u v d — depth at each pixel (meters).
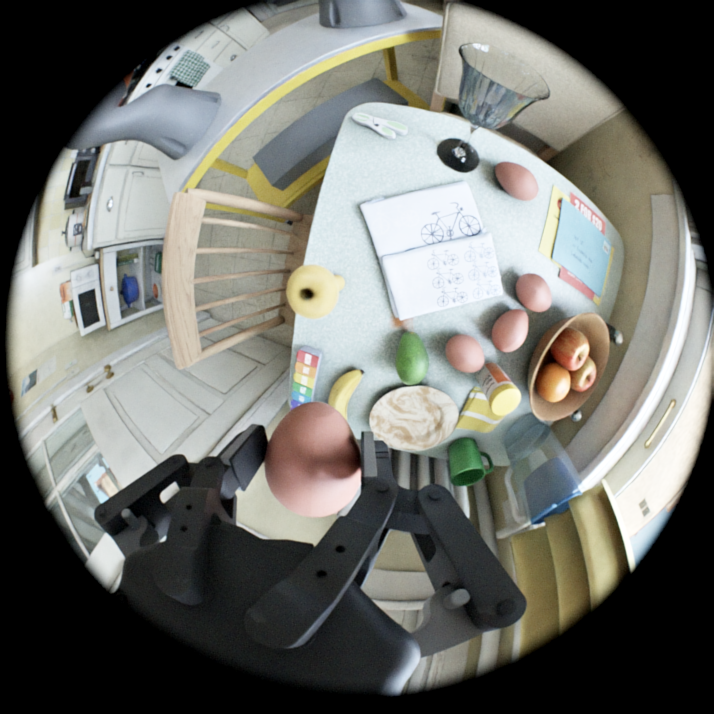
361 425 0.448
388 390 0.397
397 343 0.356
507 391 0.248
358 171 0.254
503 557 0.255
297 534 0.376
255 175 0.709
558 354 0.244
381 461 0.082
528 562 0.133
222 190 0.948
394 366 0.374
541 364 0.304
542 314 0.277
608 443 0.152
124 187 0.361
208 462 0.060
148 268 1.140
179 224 0.229
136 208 0.537
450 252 0.269
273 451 0.087
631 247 0.134
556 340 0.250
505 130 0.315
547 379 0.259
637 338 0.140
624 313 0.189
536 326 0.288
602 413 0.209
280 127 0.729
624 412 0.145
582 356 0.211
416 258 0.282
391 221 0.270
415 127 0.201
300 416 0.093
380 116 0.200
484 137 0.179
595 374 0.206
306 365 0.380
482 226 0.246
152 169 0.483
